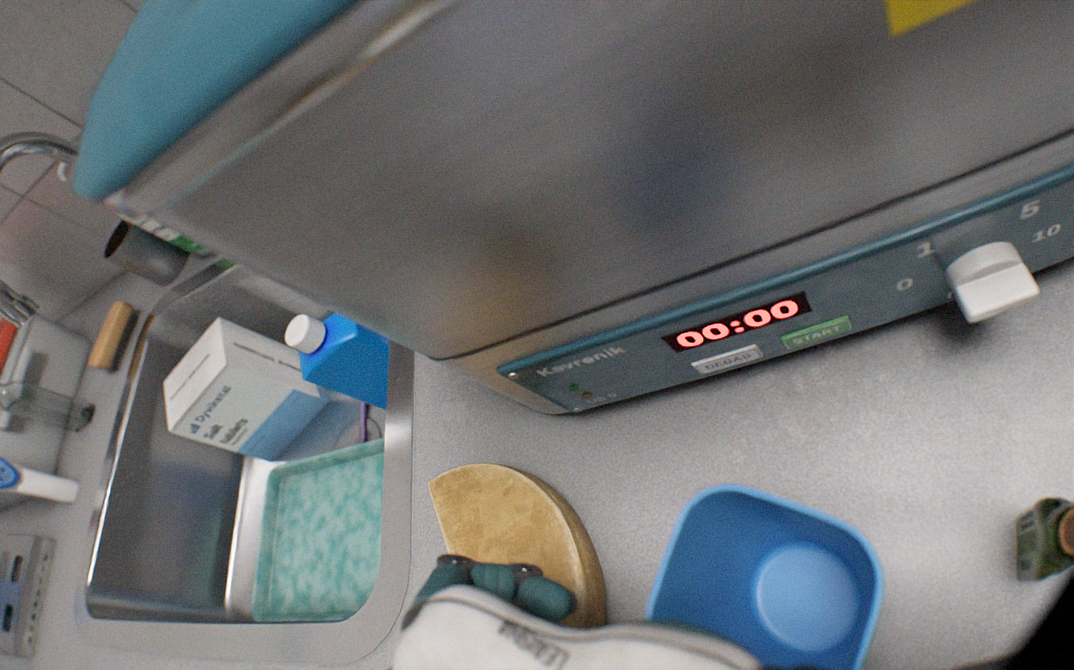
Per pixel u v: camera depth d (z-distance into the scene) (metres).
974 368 0.231
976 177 0.166
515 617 0.157
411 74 0.126
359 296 0.203
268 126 0.133
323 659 0.349
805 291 0.212
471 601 0.163
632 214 0.173
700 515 0.190
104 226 0.809
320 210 0.163
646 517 0.285
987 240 0.190
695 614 0.197
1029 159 0.160
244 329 0.721
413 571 0.346
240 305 0.738
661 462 0.294
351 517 0.625
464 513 0.313
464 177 0.155
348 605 0.572
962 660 0.184
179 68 0.127
